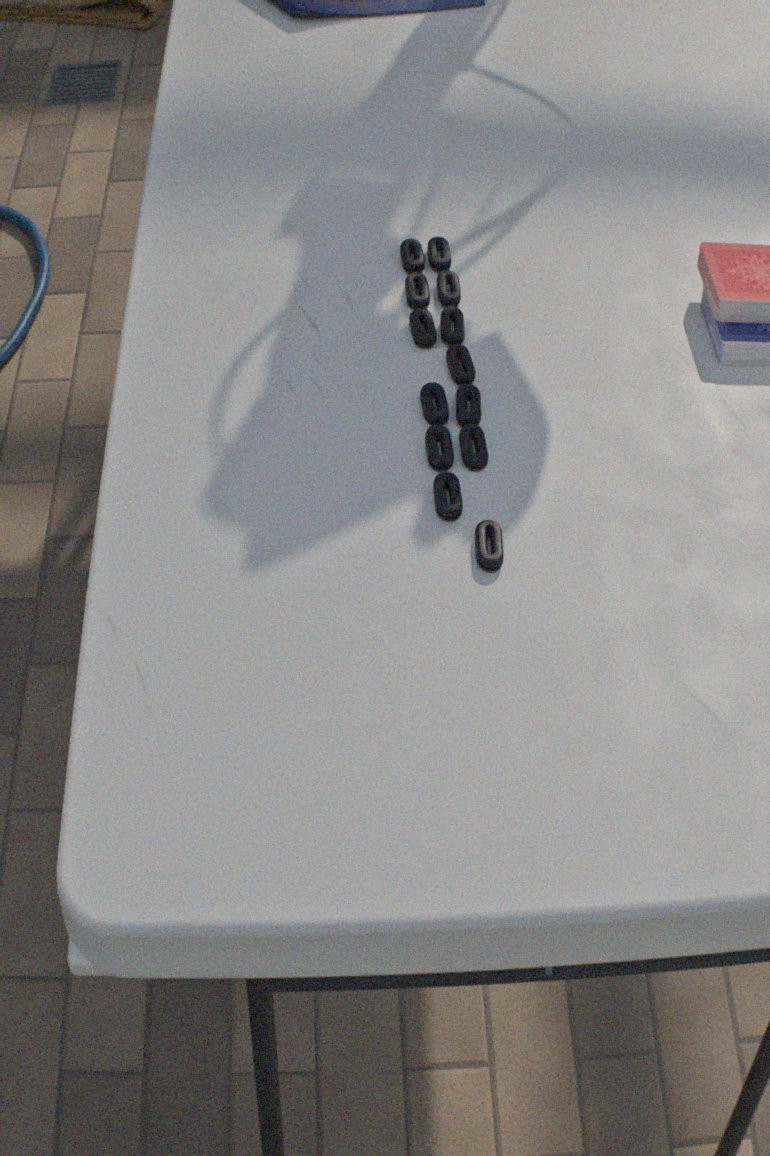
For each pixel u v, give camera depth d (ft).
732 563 2.759
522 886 2.288
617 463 2.930
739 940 2.335
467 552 2.756
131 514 2.799
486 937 2.271
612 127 3.806
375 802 2.386
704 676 2.575
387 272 3.325
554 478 2.895
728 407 3.060
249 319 3.199
